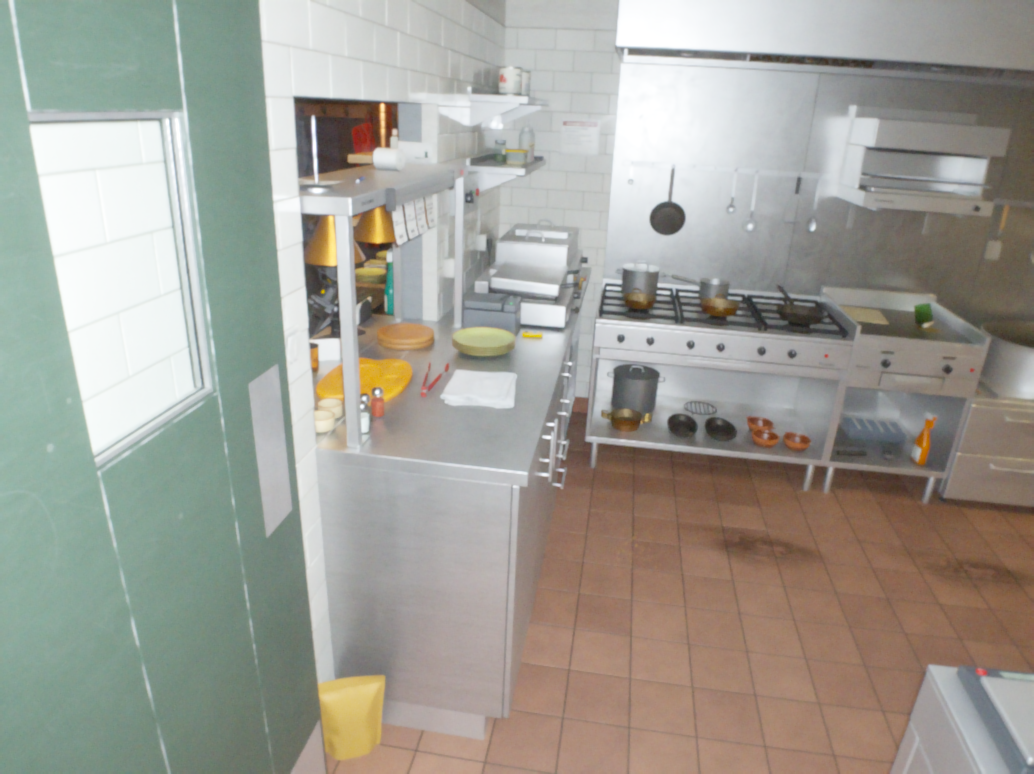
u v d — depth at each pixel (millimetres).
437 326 2749
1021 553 3032
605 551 2946
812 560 2938
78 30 699
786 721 2127
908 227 3619
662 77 3546
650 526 3140
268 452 1212
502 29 3496
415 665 1954
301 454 1665
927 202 3157
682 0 2588
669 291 3855
